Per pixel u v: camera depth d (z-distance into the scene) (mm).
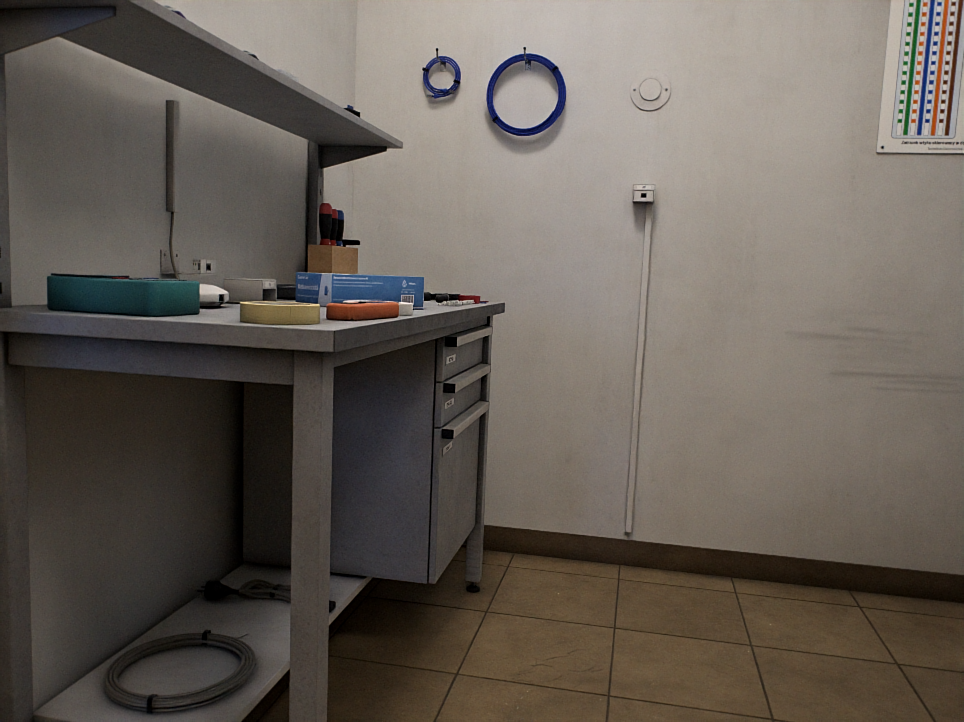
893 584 2256
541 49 2306
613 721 1558
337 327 1000
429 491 1701
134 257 1434
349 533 1750
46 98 1203
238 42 1741
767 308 2255
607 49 2269
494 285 2408
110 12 1018
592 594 2178
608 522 2413
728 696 1671
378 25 2396
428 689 1649
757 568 2329
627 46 2257
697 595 2201
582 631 1948
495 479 2471
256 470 1780
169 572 1607
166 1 1479
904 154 2142
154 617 1566
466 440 1948
